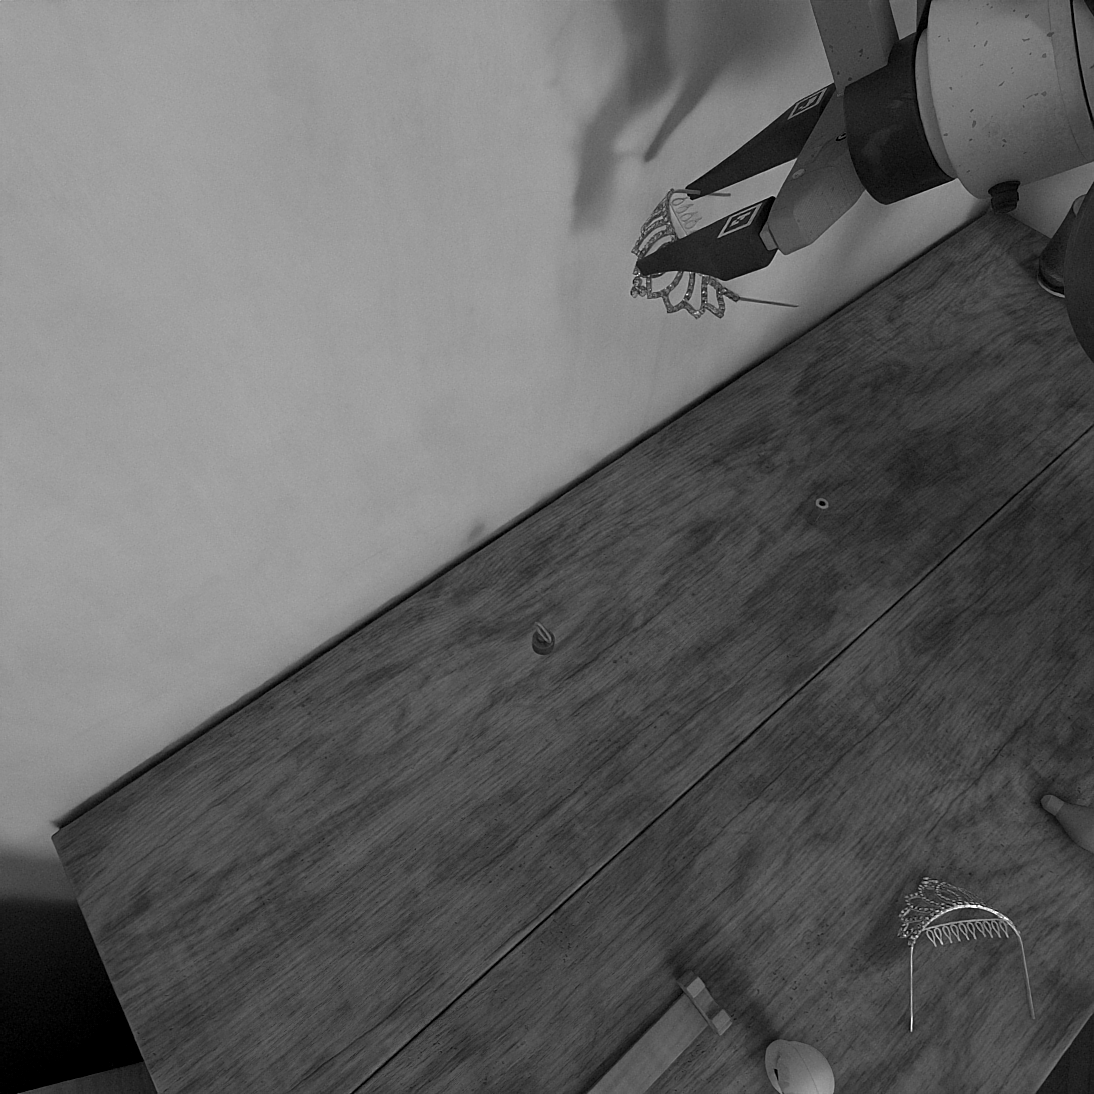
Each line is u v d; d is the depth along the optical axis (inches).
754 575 26.86
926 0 11.04
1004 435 30.34
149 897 21.25
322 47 11.85
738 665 25.05
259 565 20.18
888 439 30.20
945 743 23.70
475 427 22.27
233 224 12.95
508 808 22.58
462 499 24.78
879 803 22.72
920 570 27.01
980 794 22.88
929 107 11.48
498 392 21.76
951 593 26.52
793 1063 17.20
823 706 24.32
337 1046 19.43
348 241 14.73
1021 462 29.62
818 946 20.70
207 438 15.92
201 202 12.33
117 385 13.68
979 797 22.83
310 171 13.18
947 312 34.13
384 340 17.28
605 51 15.55
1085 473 29.35
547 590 26.50
